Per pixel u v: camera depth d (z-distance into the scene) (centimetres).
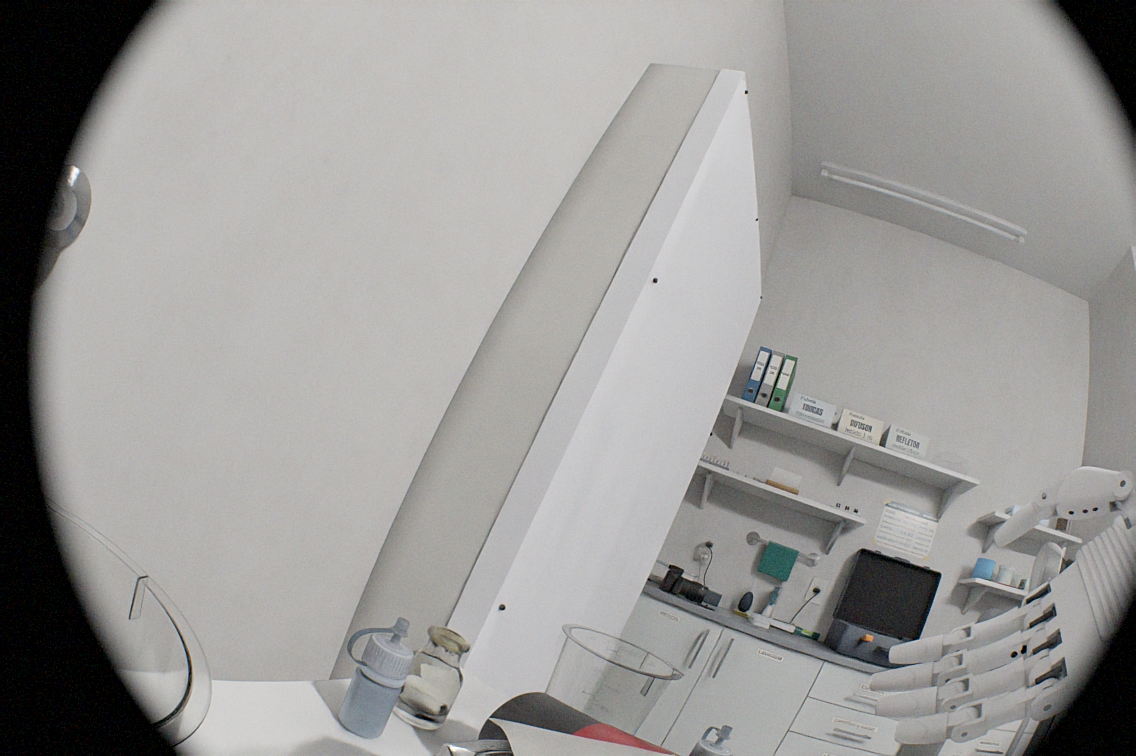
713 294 107.7
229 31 27.7
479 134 61.9
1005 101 149.1
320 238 46.4
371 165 49.0
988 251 233.1
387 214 53.5
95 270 24.5
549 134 74.7
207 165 31.9
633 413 86.0
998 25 120.0
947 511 198.0
